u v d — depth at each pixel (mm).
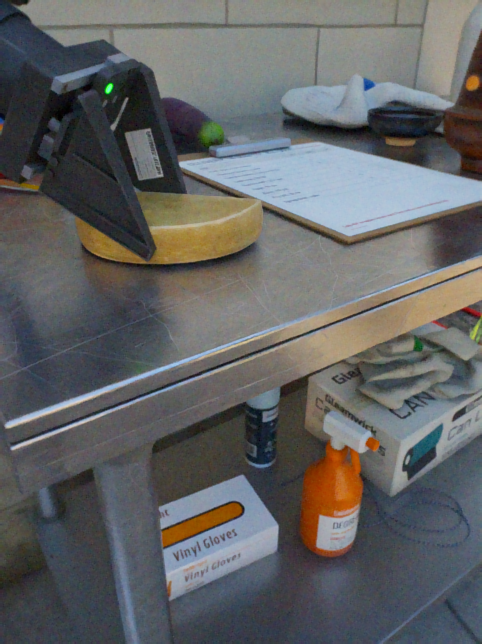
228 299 304
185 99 873
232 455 1070
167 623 439
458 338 1097
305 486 827
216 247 343
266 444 1014
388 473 956
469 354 1070
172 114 700
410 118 633
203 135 623
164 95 850
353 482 807
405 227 409
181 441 1210
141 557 378
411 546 885
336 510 801
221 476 1021
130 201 307
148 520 366
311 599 803
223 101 913
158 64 823
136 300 303
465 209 446
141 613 410
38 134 296
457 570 846
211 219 338
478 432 1109
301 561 860
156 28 799
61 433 226
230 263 350
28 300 303
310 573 841
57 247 375
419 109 702
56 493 922
